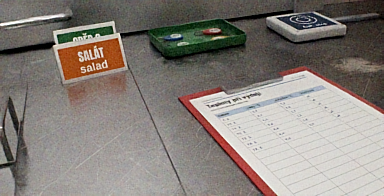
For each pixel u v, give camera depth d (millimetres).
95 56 612
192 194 368
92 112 515
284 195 358
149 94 556
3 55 719
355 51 676
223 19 799
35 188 383
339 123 464
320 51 681
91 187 382
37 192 377
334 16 865
